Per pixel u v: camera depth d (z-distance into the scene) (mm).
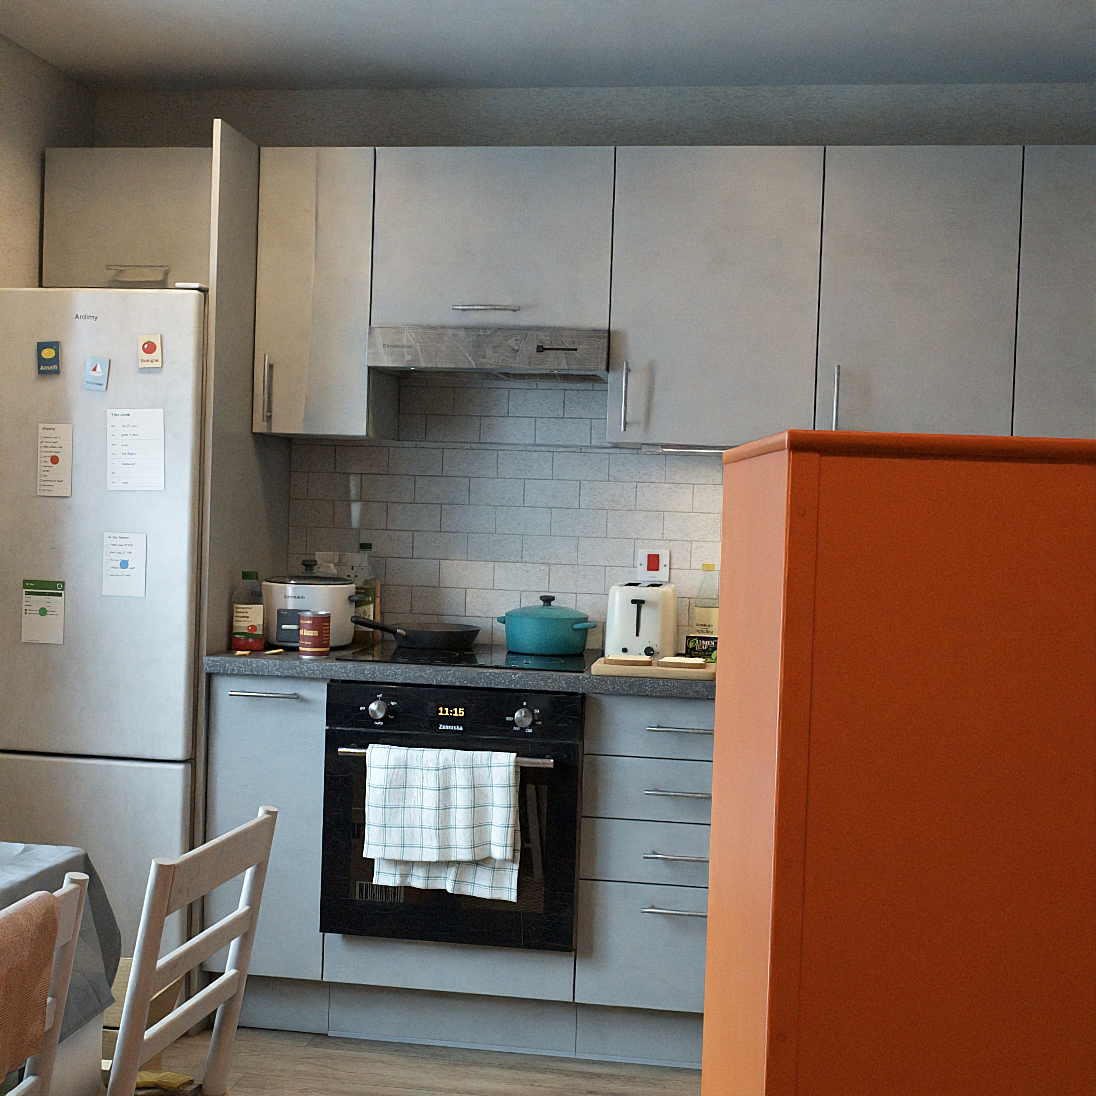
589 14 3444
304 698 3600
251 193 3803
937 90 3909
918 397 3610
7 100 3781
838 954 961
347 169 3811
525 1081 3427
